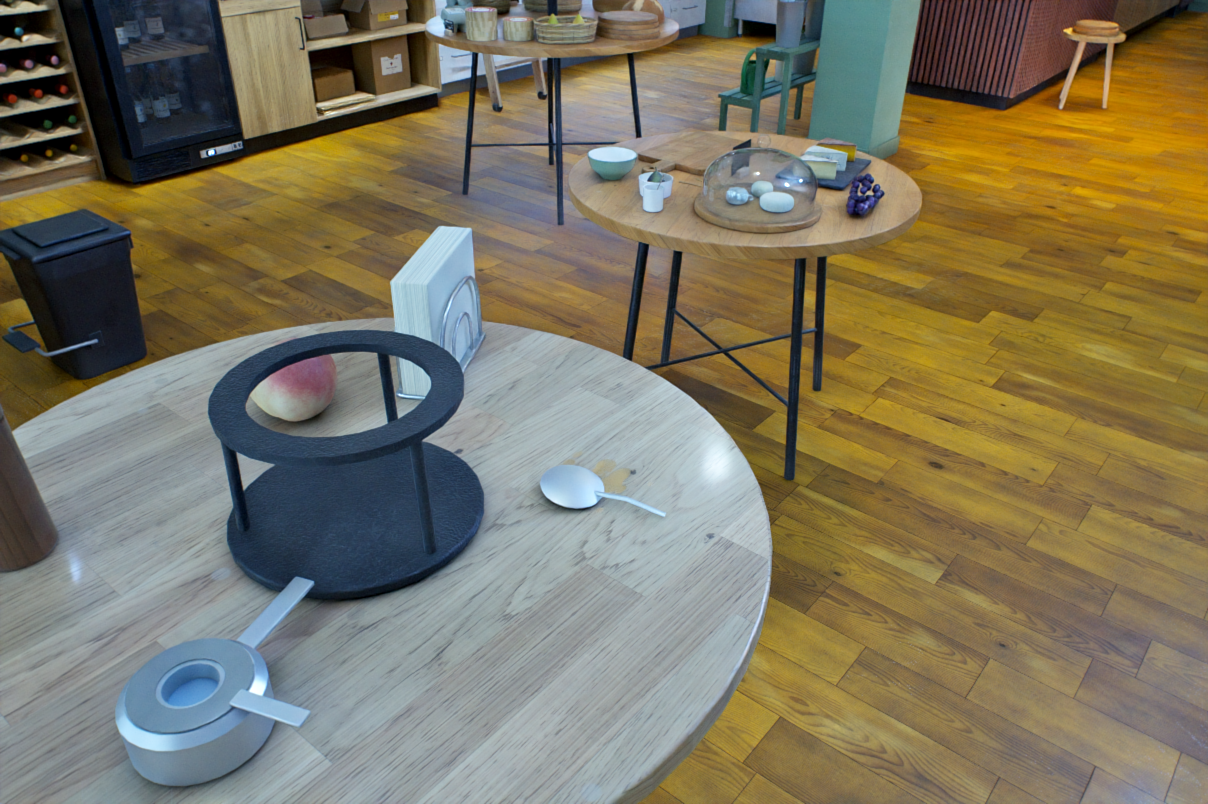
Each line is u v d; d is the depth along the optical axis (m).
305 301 3.415
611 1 4.258
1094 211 4.331
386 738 0.593
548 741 0.592
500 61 5.673
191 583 0.711
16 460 0.697
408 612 0.688
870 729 1.820
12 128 4.338
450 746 0.588
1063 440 2.695
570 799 0.557
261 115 4.824
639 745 0.591
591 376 0.986
